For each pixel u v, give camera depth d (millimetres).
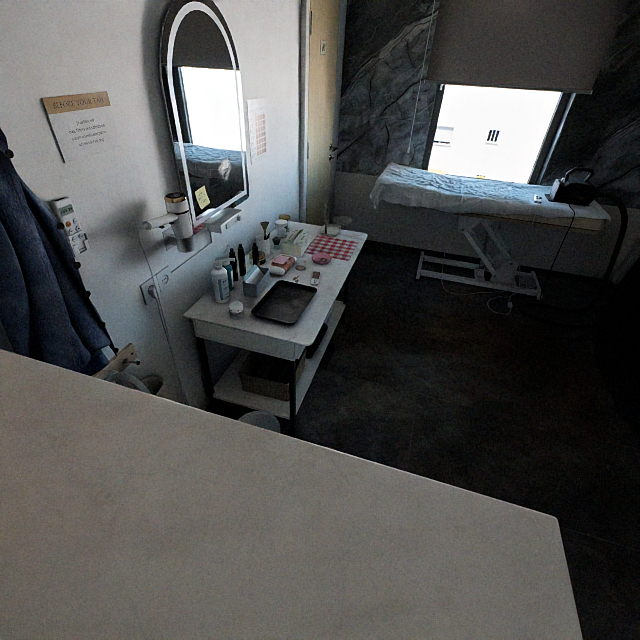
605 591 1467
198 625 90
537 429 2092
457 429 2071
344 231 2400
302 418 2092
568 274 3494
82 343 951
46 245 819
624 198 3015
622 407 2247
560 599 98
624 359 2604
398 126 3219
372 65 3023
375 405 2188
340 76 3118
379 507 116
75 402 144
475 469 1875
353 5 2840
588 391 2349
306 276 1909
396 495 119
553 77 2688
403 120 3181
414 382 2353
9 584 96
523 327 2879
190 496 116
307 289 1786
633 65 2560
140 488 118
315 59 2400
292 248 2062
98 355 1079
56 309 843
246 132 1825
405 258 3765
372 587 98
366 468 126
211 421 139
